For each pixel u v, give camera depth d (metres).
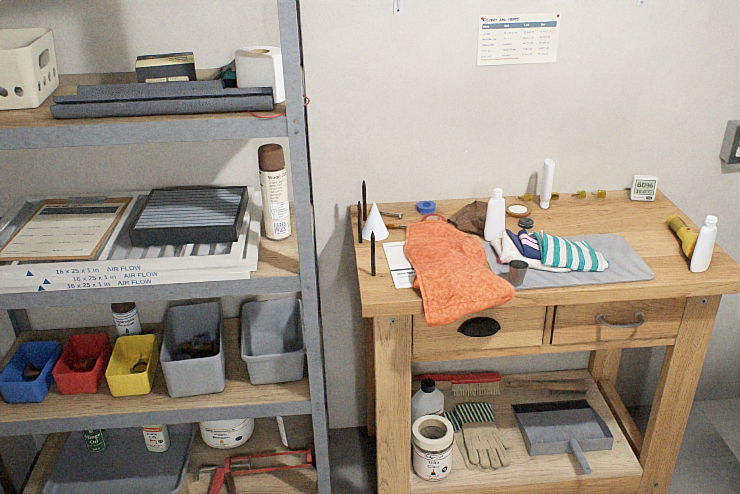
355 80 1.773
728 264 1.620
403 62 1.761
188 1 1.644
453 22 1.722
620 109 1.876
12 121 1.384
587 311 1.628
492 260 1.644
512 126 1.873
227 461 2.018
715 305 1.655
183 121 1.372
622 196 1.950
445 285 1.508
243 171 1.870
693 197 2.033
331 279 2.066
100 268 1.517
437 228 1.765
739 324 2.291
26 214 1.778
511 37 1.751
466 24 1.727
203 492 1.986
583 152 1.930
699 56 1.821
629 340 1.691
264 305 1.972
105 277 1.527
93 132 1.368
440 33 1.733
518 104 1.843
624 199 1.933
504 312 1.608
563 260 1.577
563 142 1.910
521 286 1.543
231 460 2.090
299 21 1.677
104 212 1.736
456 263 1.553
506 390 2.224
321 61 1.742
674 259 1.644
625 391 2.398
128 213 1.737
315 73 1.755
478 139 1.883
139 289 1.555
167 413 1.742
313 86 1.771
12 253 1.561
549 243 1.607
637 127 1.906
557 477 1.911
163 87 1.440
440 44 1.746
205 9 1.656
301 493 1.977
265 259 1.638
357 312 2.134
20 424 1.718
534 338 1.654
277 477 2.030
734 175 2.008
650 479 1.946
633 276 1.571
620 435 2.044
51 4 1.621
